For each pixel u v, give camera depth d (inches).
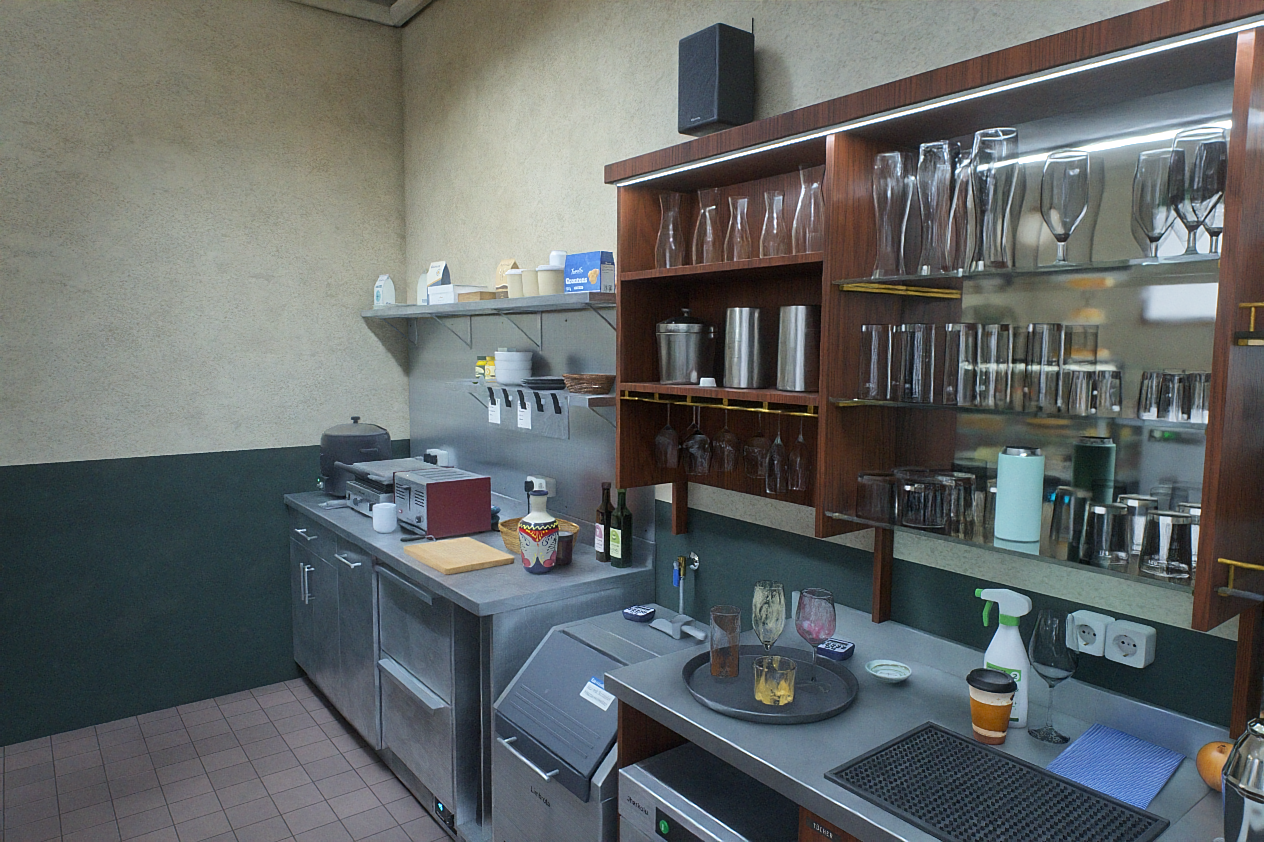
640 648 83.41
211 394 140.99
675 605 99.69
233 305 141.91
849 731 59.07
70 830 105.72
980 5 65.02
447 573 98.06
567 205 113.66
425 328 154.12
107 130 128.79
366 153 153.55
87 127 127.19
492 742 90.50
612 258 98.44
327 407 153.14
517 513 128.66
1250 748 39.80
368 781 118.06
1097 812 48.54
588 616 96.67
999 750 55.39
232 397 143.06
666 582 100.84
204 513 141.90
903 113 58.76
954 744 56.71
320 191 149.10
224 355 141.72
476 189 134.91
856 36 74.44
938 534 70.62
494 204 130.31
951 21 67.05
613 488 108.47
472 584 94.43
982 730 57.33
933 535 71.01
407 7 145.86
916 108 57.71
